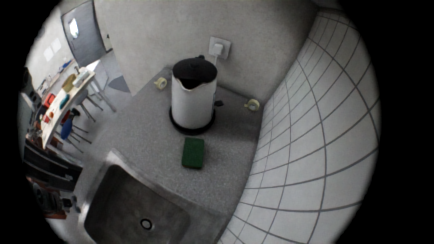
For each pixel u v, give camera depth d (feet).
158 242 0.976
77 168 1.526
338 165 0.192
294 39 0.751
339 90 0.268
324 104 0.404
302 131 0.585
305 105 0.625
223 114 1.582
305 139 0.524
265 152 1.055
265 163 0.945
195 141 1.242
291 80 0.961
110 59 7.454
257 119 1.590
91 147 3.650
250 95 1.723
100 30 5.821
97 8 3.719
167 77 1.863
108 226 0.907
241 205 0.904
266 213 0.514
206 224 0.859
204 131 1.374
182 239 0.738
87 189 0.811
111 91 5.419
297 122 0.684
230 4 0.803
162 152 1.248
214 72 0.909
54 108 1.857
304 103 0.644
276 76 1.248
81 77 2.402
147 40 1.666
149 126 1.399
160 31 1.437
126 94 5.346
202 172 1.172
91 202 0.735
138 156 1.187
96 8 3.623
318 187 0.258
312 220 0.169
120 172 1.274
